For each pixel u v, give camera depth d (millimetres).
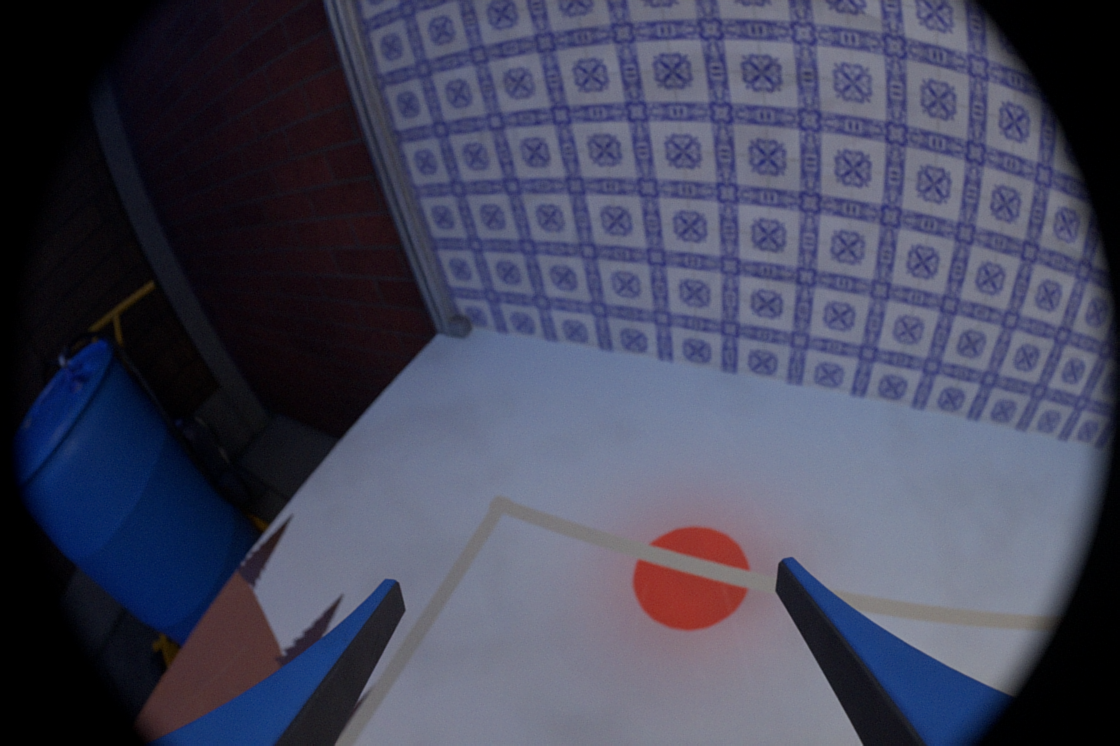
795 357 589
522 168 593
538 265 690
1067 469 379
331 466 667
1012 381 426
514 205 638
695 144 475
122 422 776
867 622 85
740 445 566
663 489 545
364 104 584
